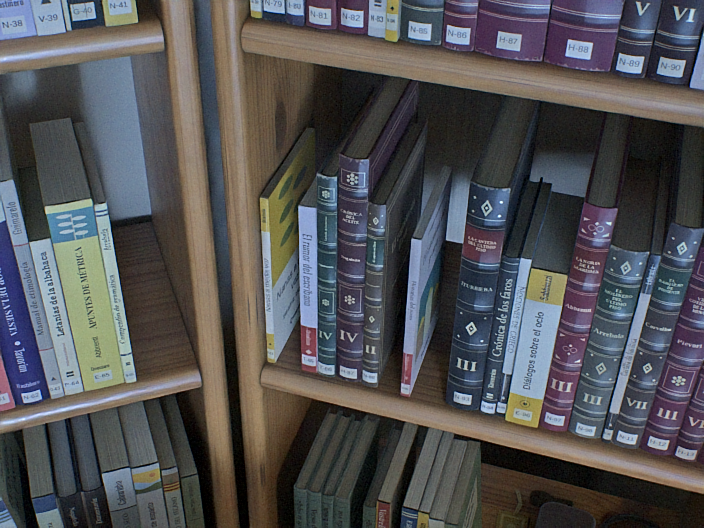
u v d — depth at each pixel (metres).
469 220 0.740
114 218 1.069
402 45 0.663
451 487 0.999
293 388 0.892
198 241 0.798
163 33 0.689
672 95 0.622
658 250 0.714
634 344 0.763
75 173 0.781
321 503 1.008
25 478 1.069
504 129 0.784
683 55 0.615
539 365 0.803
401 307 0.919
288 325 0.921
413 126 0.853
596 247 0.718
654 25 0.611
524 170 0.809
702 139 0.784
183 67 0.701
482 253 0.753
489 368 0.824
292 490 1.108
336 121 0.972
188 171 0.756
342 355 0.869
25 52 0.659
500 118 0.798
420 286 0.804
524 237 0.769
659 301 0.731
